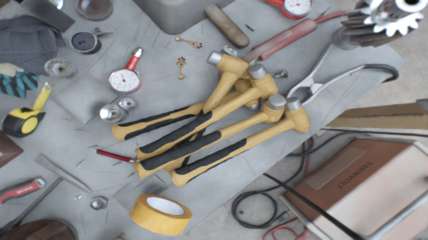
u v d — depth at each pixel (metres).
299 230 1.415
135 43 0.643
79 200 0.628
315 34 0.645
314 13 0.647
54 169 0.616
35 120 0.607
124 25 0.644
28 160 0.631
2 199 0.604
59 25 0.610
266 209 1.419
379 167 1.027
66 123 0.635
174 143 0.549
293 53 0.643
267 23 0.646
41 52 0.626
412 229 1.003
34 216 0.626
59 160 0.631
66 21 0.618
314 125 0.637
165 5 0.575
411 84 1.448
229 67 0.562
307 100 0.615
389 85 1.447
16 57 0.613
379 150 1.138
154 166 0.507
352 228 1.003
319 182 1.241
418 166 1.012
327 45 0.637
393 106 0.796
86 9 0.640
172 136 0.546
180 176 0.555
